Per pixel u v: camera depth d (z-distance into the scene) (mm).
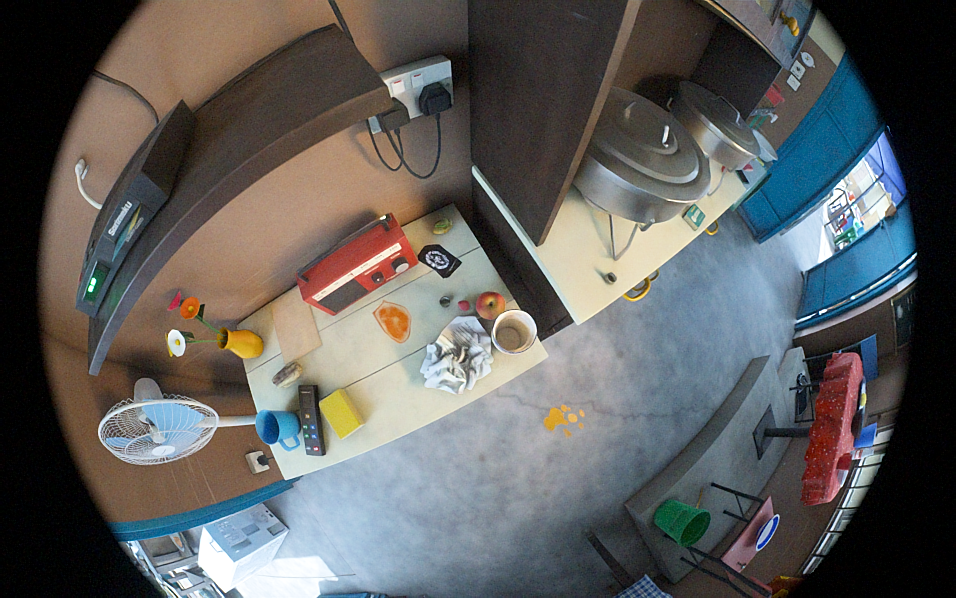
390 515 1014
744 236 1573
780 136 830
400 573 872
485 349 564
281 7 136
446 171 588
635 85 533
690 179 323
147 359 374
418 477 1097
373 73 127
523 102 307
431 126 452
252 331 577
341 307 583
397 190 561
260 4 113
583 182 391
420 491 1071
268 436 428
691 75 545
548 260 505
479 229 822
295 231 484
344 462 1106
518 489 1076
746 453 859
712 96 448
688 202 315
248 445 746
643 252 513
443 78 337
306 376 545
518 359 565
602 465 1100
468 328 587
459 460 1132
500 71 304
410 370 557
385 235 513
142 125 103
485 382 549
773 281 1434
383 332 584
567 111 250
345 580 809
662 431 1138
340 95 119
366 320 593
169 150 97
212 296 449
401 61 304
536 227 472
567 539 956
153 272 98
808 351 1055
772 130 873
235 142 114
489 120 414
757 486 746
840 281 800
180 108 103
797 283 1428
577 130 255
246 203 351
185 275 348
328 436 500
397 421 519
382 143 431
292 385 536
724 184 605
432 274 630
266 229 428
